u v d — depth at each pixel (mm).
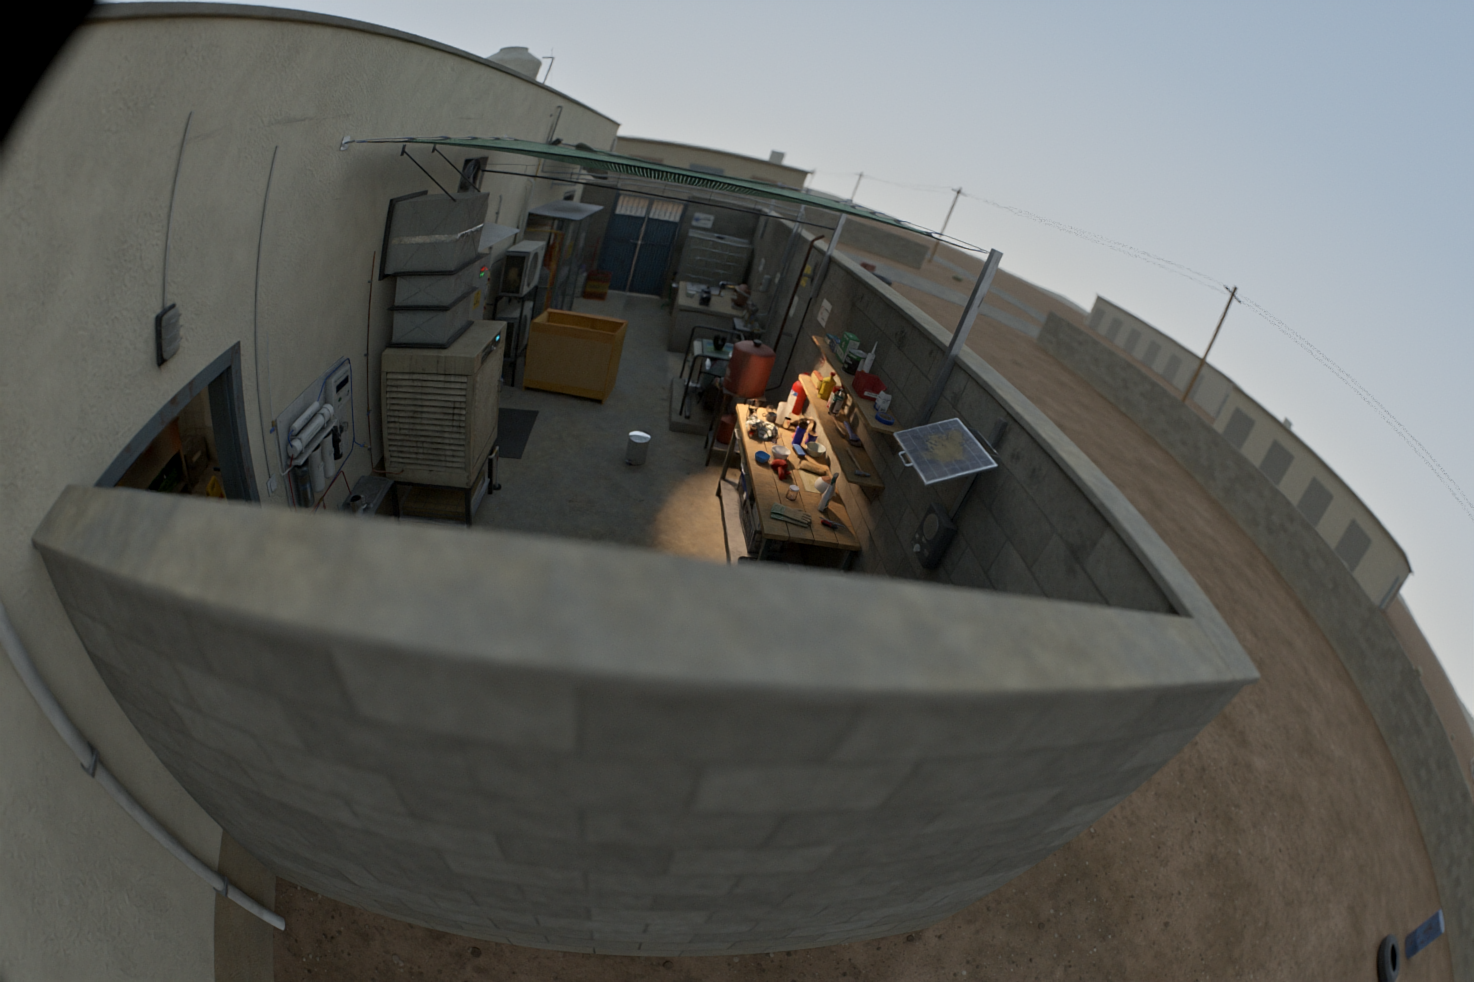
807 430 4570
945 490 2735
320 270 1533
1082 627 1065
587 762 812
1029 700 888
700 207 8532
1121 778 1456
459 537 717
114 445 409
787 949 2285
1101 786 1444
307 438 1831
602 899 1341
